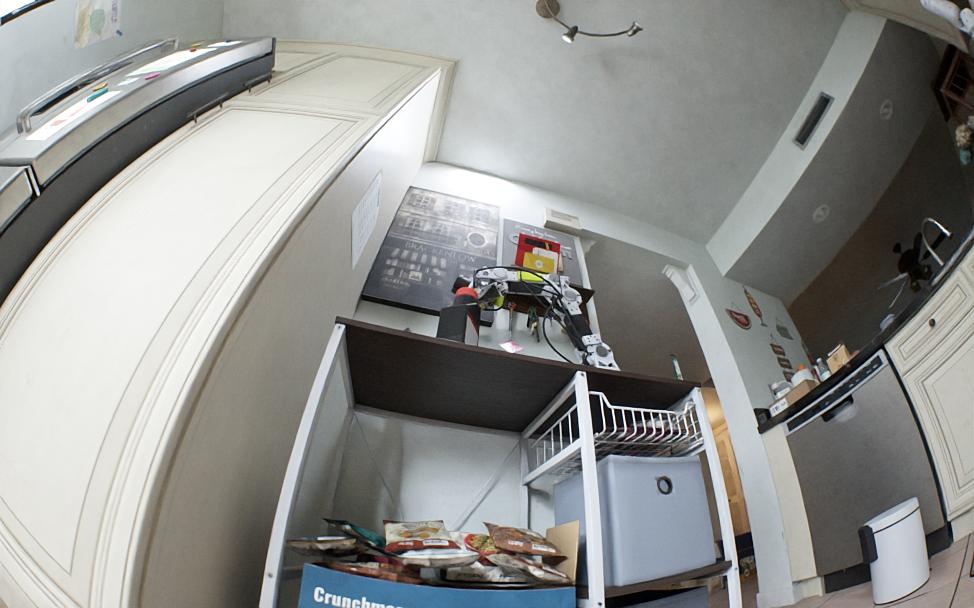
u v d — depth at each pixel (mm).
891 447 620
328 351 595
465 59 1595
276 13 1262
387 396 861
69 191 314
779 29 1183
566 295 1113
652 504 572
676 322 2602
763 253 2030
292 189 578
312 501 725
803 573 752
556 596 424
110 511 157
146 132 513
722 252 2256
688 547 519
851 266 2444
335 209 711
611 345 2836
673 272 2146
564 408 875
